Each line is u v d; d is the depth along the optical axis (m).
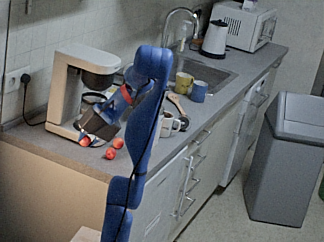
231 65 3.679
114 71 2.204
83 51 2.253
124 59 3.141
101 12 2.721
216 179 3.670
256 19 3.927
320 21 4.372
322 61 4.443
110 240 1.832
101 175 2.133
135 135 1.710
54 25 2.380
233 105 3.411
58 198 2.250
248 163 4.520
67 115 2.342
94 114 2.003
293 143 3.518
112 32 2.898
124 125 2.536
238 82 3.389
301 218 3.732
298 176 3.609
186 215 3.216
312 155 3.550
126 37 3.072
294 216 3.727
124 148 2.333
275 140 3.513
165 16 3.492
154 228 2.529
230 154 3.781
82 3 2.531
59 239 2.312
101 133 2.061
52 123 2.321
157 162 2.275
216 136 3.262
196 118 2.764
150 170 2.207
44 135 2.305
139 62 1.644
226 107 3.067
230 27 4.017
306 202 3.684
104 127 2.049
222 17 4.019
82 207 2.215
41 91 2.456
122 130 2.485
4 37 2.109
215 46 3.716
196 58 3.675
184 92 3.025
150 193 2.305
